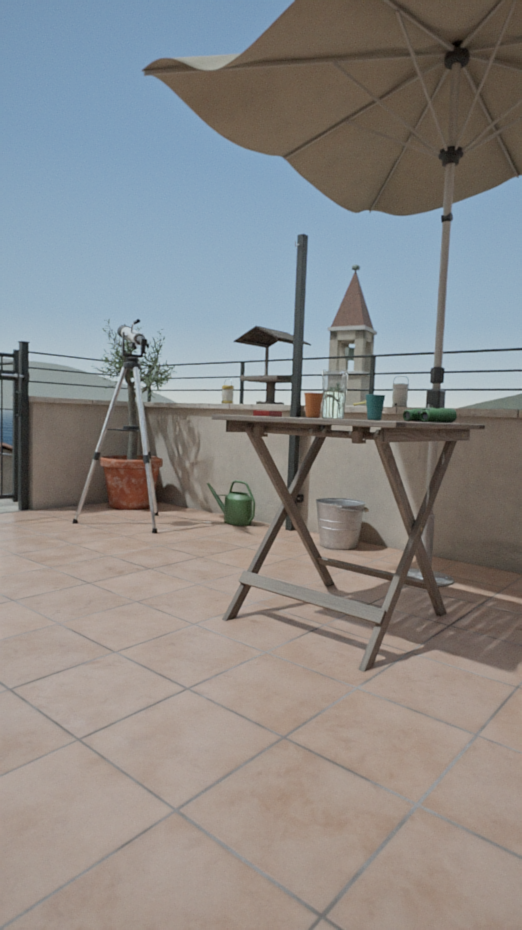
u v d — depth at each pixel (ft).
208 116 8.234
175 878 2.841
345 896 2.772
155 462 13.399
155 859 2.957
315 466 11.500
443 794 3.561
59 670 5.050
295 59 7.707
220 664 5.293
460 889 2.840
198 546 9.964
